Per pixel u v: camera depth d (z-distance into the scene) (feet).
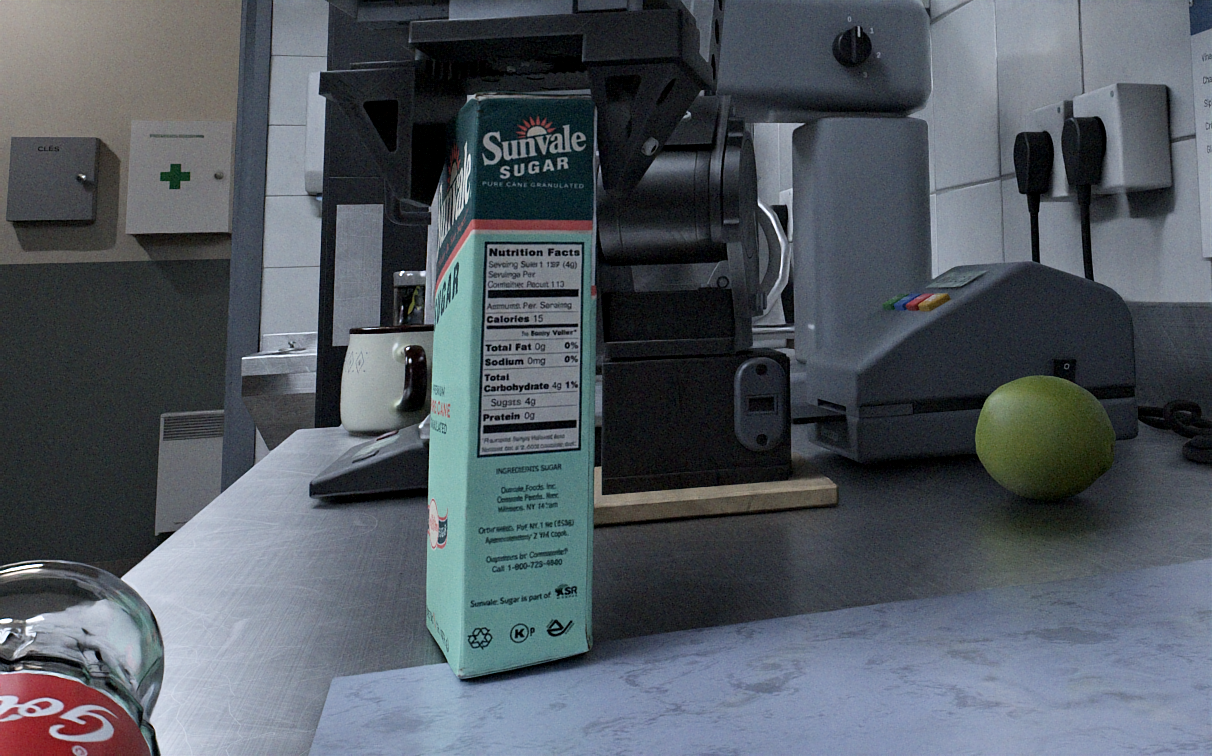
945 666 1.261
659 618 1.509
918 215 3.983
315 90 12.157
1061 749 1.029
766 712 1.145
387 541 2.051
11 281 16.379
